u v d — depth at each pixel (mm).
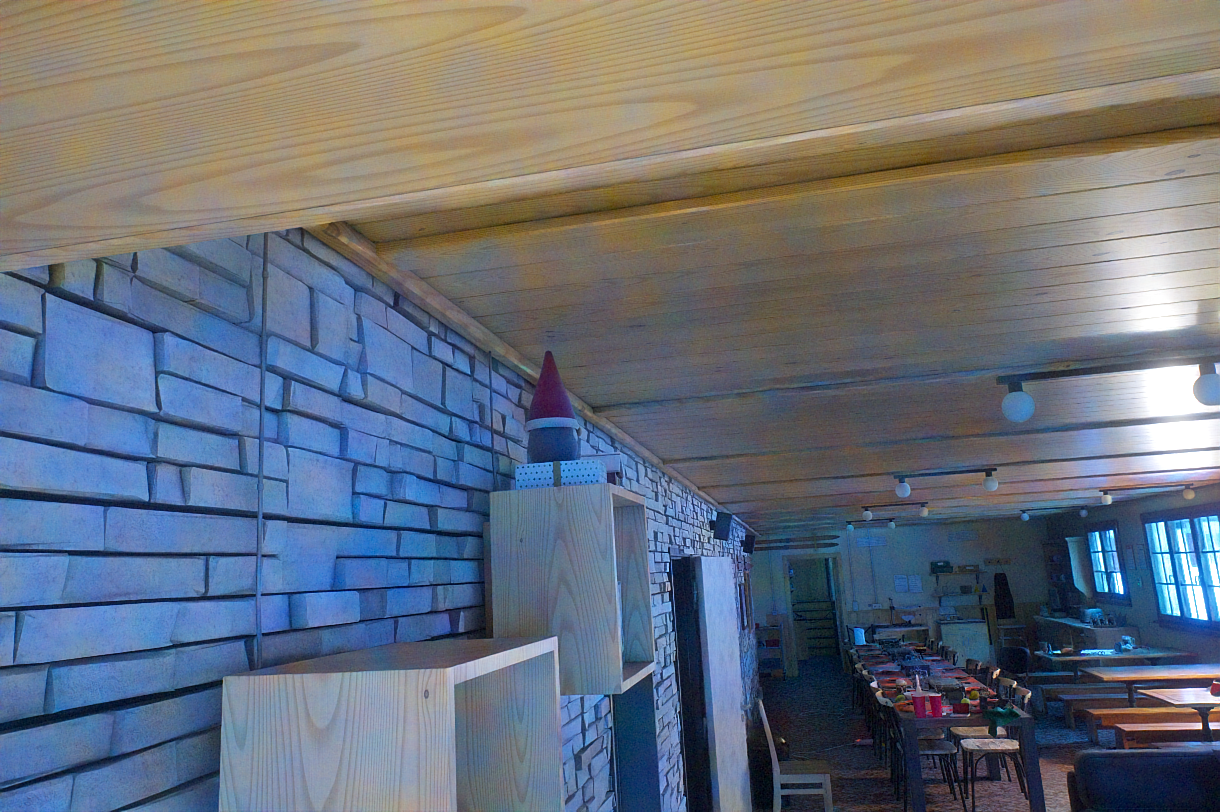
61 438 837
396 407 1587
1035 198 1441
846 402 3187
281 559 1208
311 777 936
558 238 1437
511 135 508
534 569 1845
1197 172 1377
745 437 3906
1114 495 9849
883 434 4057
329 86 448
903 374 2760
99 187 542
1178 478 7890
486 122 492
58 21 386
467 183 569
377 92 456
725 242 1557
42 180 529
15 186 535
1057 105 505
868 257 1677
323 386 1360
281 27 399
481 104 473
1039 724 9943
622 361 2389
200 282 1086
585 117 492
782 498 7502
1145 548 10873
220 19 391
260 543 1108
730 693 5779
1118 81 486
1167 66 474
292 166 529
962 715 6500
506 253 1490
